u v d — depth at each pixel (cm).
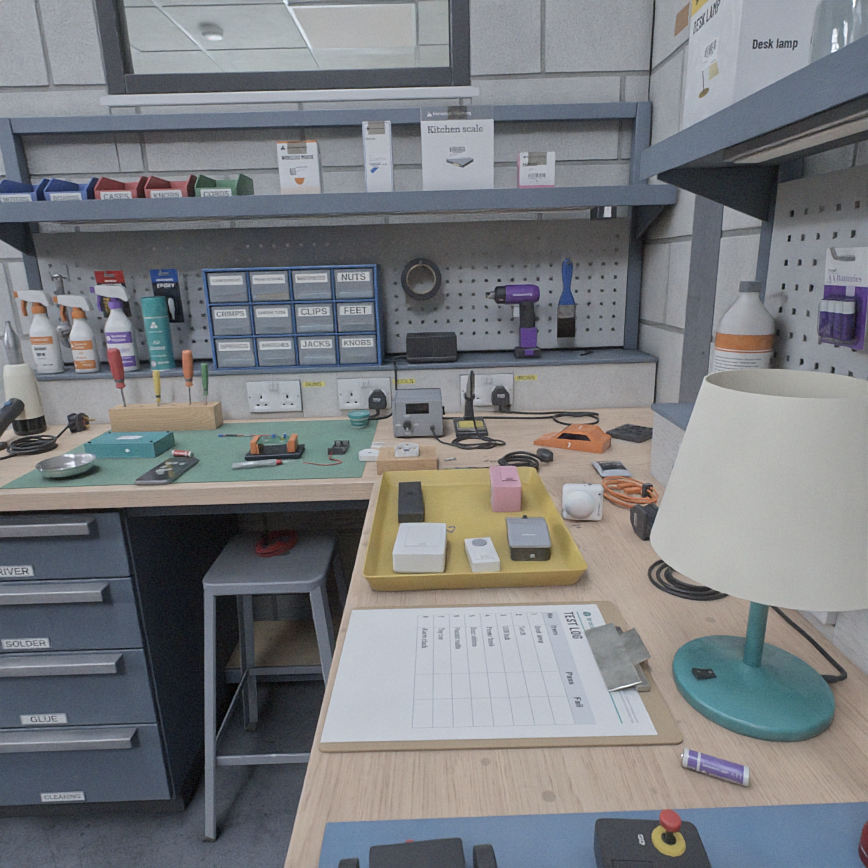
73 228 175.3
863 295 74.5
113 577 127.0
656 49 162.6
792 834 43.7
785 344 99.7
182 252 173.0
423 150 150.9
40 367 166.5
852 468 44.7
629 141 171.8
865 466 45.0
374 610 73.2
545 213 176.5
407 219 176.3
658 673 61.2
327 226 171.8
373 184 152.8
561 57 165.8
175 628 146.8
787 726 52.0
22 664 128.5
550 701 57.3
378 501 100.4
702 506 49.8
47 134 166.6
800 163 99.9
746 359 98.3
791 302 97.7
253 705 176.1
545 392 169.0
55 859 139.7
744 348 98.0
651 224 170.2
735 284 125.0
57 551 124.5
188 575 155.6
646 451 131.4
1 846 143.3
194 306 177.1
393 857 39.0
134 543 128.0
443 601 75.4
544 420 159.2
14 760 138.1
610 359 166.3
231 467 127.9
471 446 136.8
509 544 83.5
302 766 163.8
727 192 102.4
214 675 135.2
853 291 76.2
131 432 144.7
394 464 120.7
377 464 120.6
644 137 167.3
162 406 158.8
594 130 170.9
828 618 64.5
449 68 165.9
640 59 166.3
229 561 140.7
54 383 165.8
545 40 164.9
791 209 97.0
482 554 82.9
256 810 150.9
